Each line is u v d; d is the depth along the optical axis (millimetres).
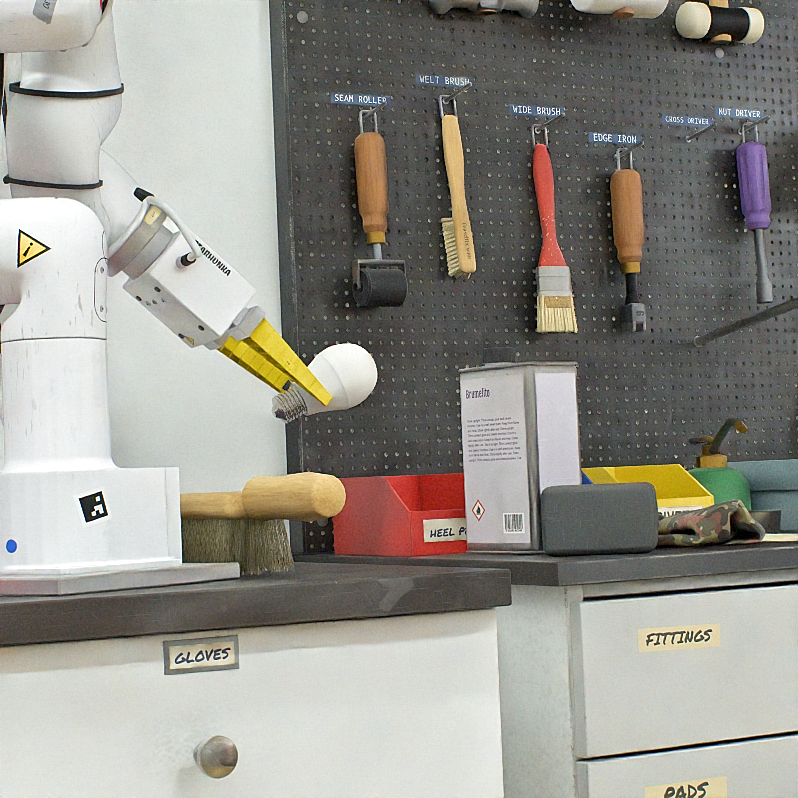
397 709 1521
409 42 2125
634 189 2217
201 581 1528
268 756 1467
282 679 1476
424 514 1891
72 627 1378
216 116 2044
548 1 2215
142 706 1421
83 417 1517
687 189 2295
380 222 2059
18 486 1488
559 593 1675
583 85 2233
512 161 2180
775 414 2340
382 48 2109
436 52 2141
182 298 1775
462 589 1531
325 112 2071
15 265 1515
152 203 1762
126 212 1762
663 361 2265
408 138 2118
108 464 1533
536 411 1813
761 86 2357
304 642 1486
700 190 2304
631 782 1668
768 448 2333
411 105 2122
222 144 2046
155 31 2016
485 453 1861
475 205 2154
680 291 2282
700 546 1830
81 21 1560
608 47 2251
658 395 2259
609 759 1664
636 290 2223
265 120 2071
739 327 2221
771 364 2341
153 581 1486
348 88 2086
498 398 1845
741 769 1725
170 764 1429
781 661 1752
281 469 2059
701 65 2315
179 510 1576
